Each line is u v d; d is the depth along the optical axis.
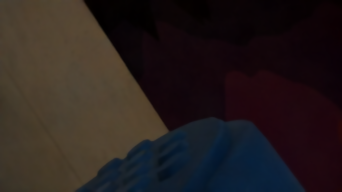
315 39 0.632
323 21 0.623
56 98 0.801
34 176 0.860
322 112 0.653
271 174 0.065
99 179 0.081
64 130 0.812
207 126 0.074
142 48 0.721
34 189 0.868
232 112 0.698
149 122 0.752
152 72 0.726
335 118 0.649
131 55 0.730
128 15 0.715
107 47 0.744
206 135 0.071
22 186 0.876
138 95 0.746
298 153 0.679
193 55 0.696
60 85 0.791
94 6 0.731
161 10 0.696
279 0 0.635
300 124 0.668
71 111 0.797
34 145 0.842
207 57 0.690
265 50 0.658
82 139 0.804
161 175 0.067
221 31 0.673
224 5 0.662
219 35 0.675
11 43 0.804
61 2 0.752
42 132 0.829
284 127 0.677
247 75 0.676
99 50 0.750
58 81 0.791
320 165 0.673
